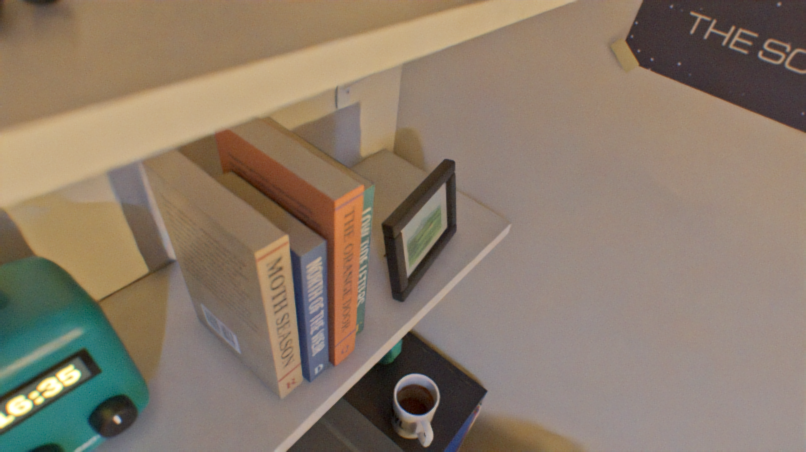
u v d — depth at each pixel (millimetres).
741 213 483
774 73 406
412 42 241
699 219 513
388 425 837
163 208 342
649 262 578
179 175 315
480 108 616
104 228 420
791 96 406
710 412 638
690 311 577
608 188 561
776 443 598
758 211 472
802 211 448
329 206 303
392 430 832
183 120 159
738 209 483
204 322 444
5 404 260
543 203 631
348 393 868
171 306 462
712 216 502
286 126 538
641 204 545
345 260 348
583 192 585
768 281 501
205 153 467
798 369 530
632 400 718
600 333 688
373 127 682
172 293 473
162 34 175
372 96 641
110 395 323
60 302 278
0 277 282
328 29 206
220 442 378
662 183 517
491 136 628
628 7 450
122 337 429
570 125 550
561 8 489
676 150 490
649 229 555
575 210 605
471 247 599
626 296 625
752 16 396
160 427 378
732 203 483
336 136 623
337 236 320
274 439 386
